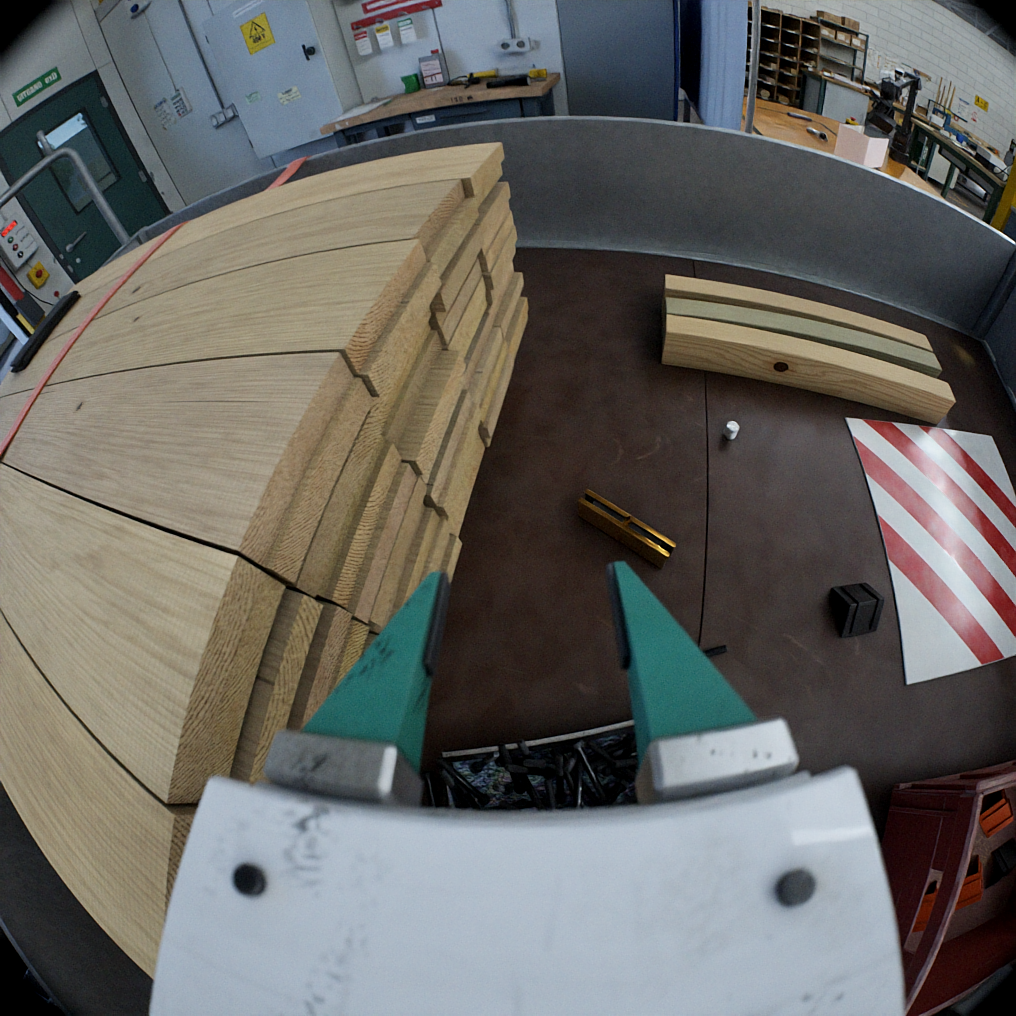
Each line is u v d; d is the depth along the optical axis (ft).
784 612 1.504
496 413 1.726
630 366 2.192
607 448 1.969
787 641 1.449
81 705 0.476
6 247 2.846
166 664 0.504
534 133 2.155
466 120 4.177
